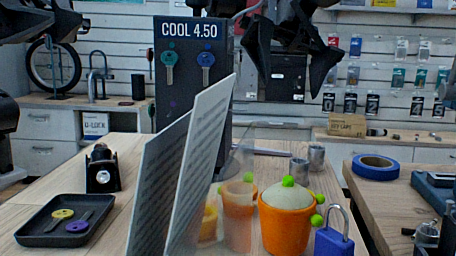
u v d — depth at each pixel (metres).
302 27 0.532
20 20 0.456
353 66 2.696
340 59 0.576
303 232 0.447
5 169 0.632
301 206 0.440
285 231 0.439
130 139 0.884
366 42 2.719
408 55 2.733
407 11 2.475
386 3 2.504
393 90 2.791
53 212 0.524
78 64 2.628
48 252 0.449
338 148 2.578
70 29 0.482
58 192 0.603
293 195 0.445
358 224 0.939
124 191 0.616
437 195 0.722
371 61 2.749
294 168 0.652
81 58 2.801
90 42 2.771
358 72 2.709
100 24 2.739
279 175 0.709
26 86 2.822
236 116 2.797
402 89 2.735
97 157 0.618
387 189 0.811
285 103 2.841
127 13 2.715
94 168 0.687
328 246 0.404
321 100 2.827
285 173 0.720
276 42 2.736
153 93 2.849
